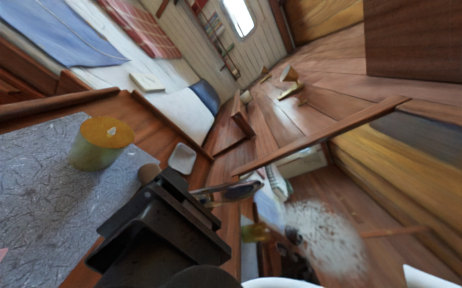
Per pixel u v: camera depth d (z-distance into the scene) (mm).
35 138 217
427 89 234
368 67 341
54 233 189
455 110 175
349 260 149
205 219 111
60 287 174
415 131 194
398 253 132
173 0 1187
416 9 208
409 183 161
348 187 199
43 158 214
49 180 208
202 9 1215
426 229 131
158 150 410
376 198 171
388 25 253
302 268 169
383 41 276
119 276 60
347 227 169
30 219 179
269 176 319
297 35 1245
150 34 1004
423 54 229
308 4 926
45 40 415
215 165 590
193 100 878
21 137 206
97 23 646
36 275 164
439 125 181
